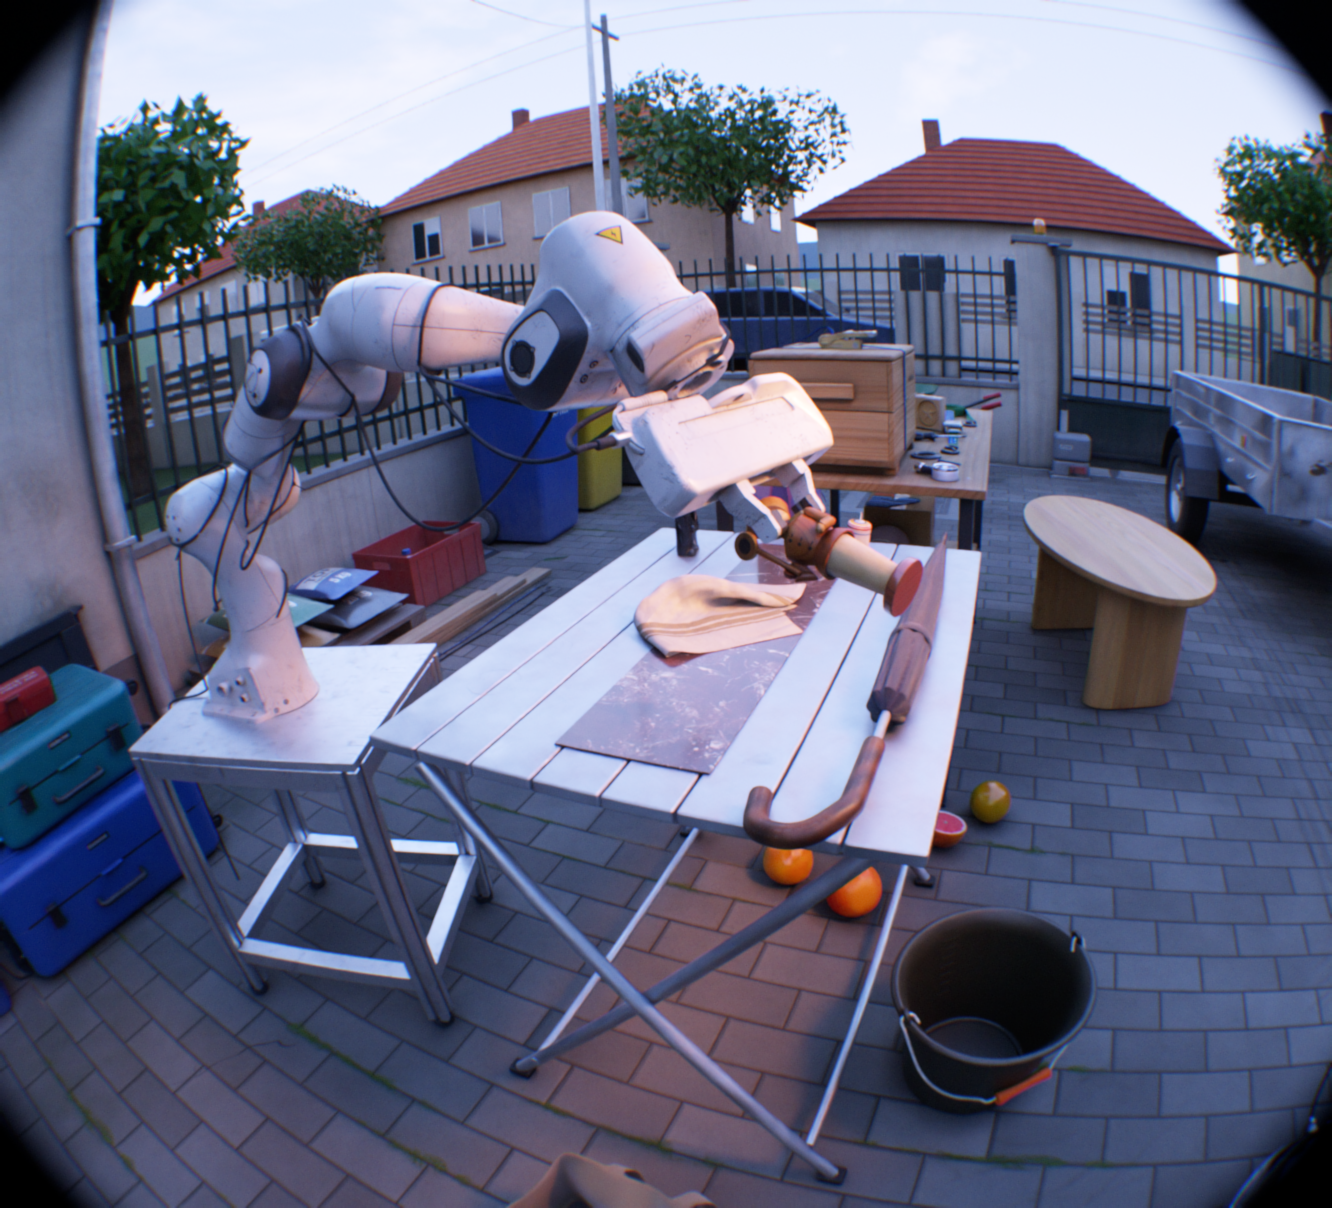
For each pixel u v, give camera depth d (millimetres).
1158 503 4025
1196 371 4084
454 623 2870
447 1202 845
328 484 3217
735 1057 1121
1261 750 1653
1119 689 1959
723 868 1592
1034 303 4524
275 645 1095
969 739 1956
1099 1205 691
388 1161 908
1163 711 1936
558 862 1643
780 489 3333
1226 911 1177
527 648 1008
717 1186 880
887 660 806
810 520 561
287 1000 1225
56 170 1360
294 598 2500
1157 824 1492
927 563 1100
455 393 3714
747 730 782
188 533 937
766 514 553
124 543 1850
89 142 1373
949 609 1026
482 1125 996
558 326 587
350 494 3353
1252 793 1499
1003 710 2072
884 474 1530
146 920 1386
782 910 717
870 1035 1128
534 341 604
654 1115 1018
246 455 931
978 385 4941
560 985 1301
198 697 1178
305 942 1386
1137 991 1071
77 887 1234
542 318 594
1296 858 1238
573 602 1150
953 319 4935
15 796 1134
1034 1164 806
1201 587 1700
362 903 1513
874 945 1330
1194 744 1753
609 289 566
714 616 1035
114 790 1405
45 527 1648
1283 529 3474
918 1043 924
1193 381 3348
